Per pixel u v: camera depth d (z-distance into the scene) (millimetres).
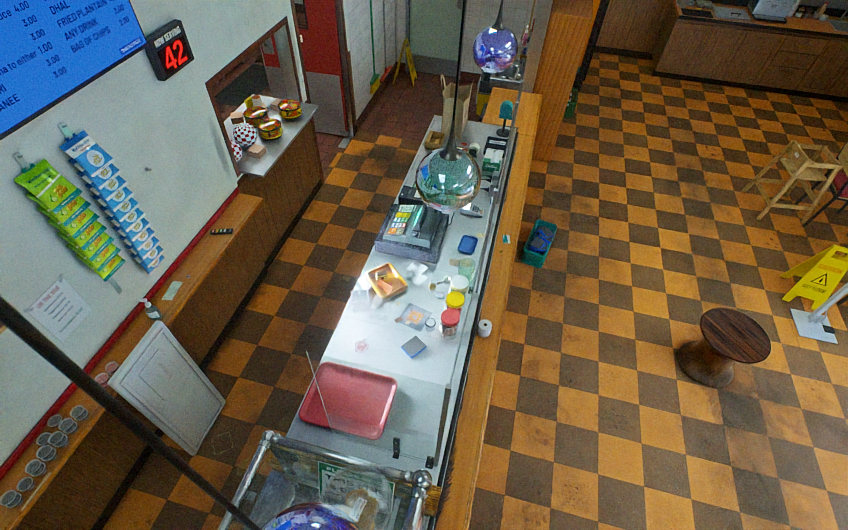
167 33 2454
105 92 2222
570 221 4778
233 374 3522
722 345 3268
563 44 4462
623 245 4563
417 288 2938
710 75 6749
